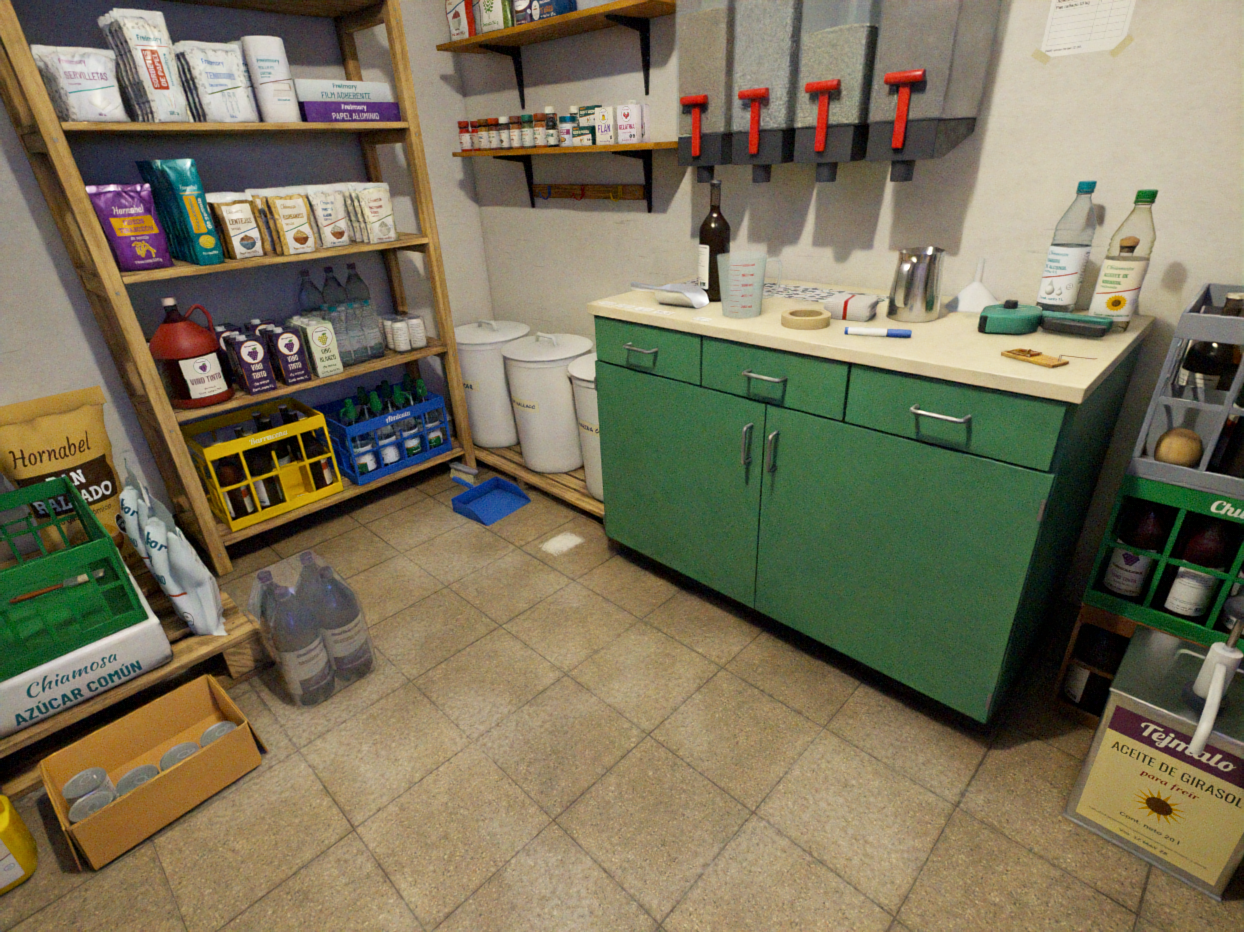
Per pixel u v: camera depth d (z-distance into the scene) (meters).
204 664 1.881
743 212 2.072
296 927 1.230
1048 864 1.271
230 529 2.317
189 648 1.726
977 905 1.210
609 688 1.718
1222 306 1.355
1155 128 1.358
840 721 1.590
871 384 1.357
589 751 1.544
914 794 1.410
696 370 1.677
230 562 2.285
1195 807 1.174
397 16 2.174
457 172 2.902
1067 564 1.691
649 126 2.040
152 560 1.675
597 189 2.448
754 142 1.698
